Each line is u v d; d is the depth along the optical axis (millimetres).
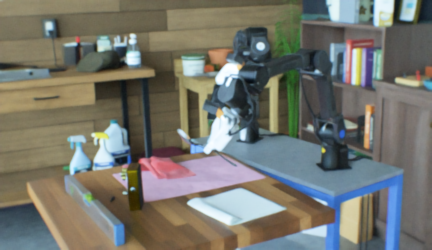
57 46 3516
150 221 1498
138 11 3673
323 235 3101
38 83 2937
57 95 3008
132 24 3675
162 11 3737
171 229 1445
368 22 3217
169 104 3900
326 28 3647
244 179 1799
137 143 3868
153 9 3710
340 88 3794
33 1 3403
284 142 2247
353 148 3243
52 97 2968
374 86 3085
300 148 2159
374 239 3048
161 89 3853
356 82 3236
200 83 3479
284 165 1963
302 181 1811
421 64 3016
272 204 1576
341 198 1730
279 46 4149
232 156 2104
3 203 3038
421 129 2633
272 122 3777
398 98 2739
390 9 2933
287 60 1642
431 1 3006
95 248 1351
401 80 2763
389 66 2932
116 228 1348
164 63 3821
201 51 3910
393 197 1906
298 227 1493
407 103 2697
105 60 3149
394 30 2894
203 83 3487
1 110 2914
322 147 1906
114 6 3603
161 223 1483
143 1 3672
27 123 3544
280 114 4280
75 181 1668
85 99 3076
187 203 1606
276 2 4061
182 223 1480
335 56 3567
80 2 3514
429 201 2632
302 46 3604
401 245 2900
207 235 1404
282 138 2305
